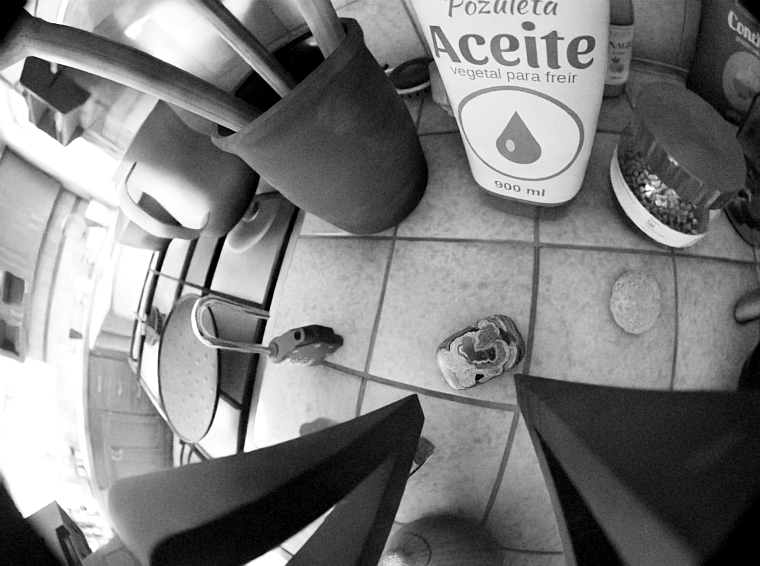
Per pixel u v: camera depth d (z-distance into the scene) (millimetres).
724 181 57
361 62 114
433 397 164
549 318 149
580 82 66
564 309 147
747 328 66
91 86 272
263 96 166
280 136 115
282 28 248
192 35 237
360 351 196
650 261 127
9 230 497
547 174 119
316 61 161
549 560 82
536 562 86
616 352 123
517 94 83
